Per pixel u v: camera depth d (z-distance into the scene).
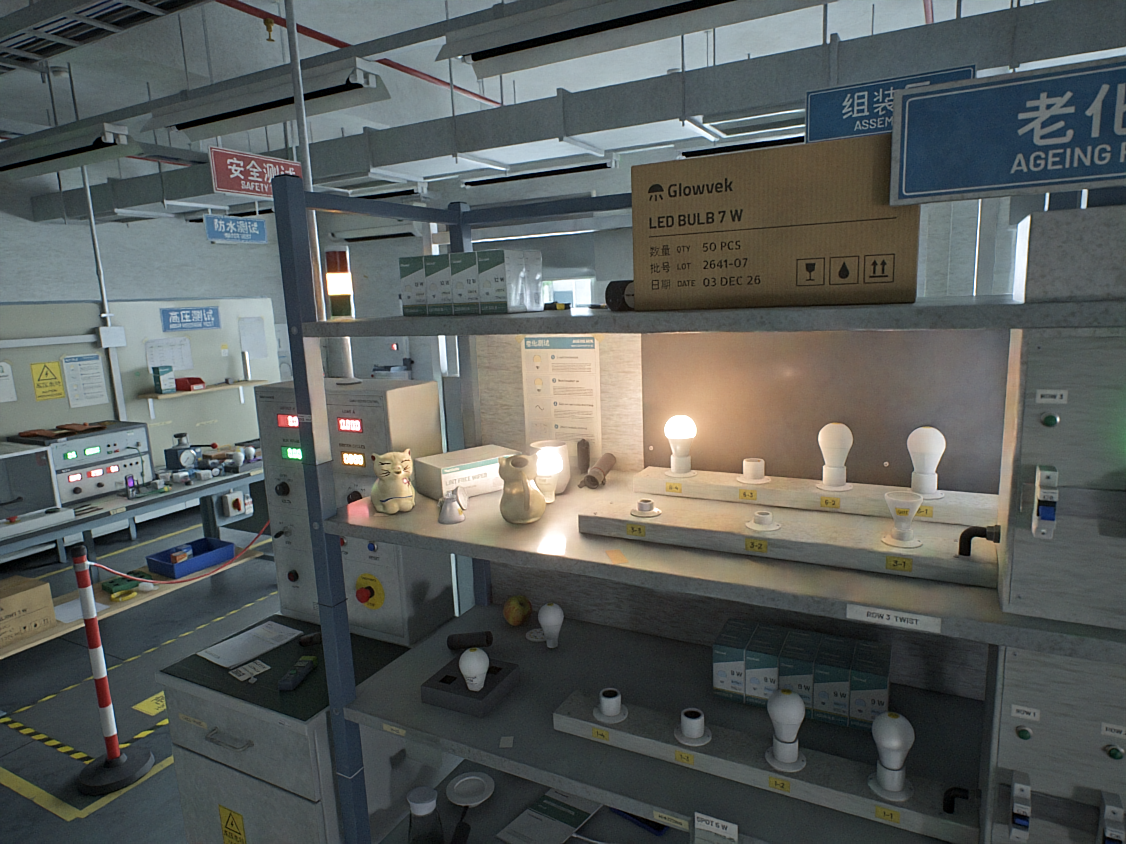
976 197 0.868
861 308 0.861
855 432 1.402
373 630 1.874
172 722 1.769
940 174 0.881
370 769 1.693
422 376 7.635
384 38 2.519
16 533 3.233
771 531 1.102
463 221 1.724
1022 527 0.854
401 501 1.398
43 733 3.058
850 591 0.959
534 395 1.740
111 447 3.859
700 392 1.537
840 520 1.249
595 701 1.372
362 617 1.885
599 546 1.170
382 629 1.857
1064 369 0.806
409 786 1.825
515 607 1.755
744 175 1.008
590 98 3.236
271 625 1.966
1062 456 0.822
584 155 4.618
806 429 1.446
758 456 1.502
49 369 3.958
